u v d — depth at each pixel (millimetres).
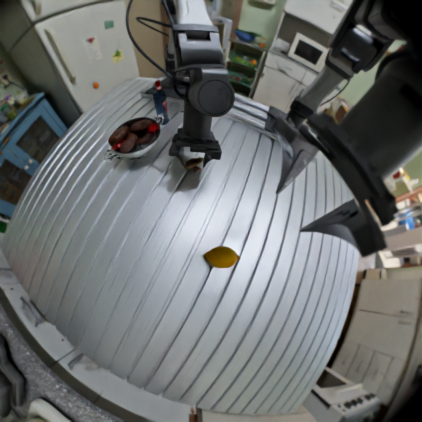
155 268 311
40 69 317
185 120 241
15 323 184
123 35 459
